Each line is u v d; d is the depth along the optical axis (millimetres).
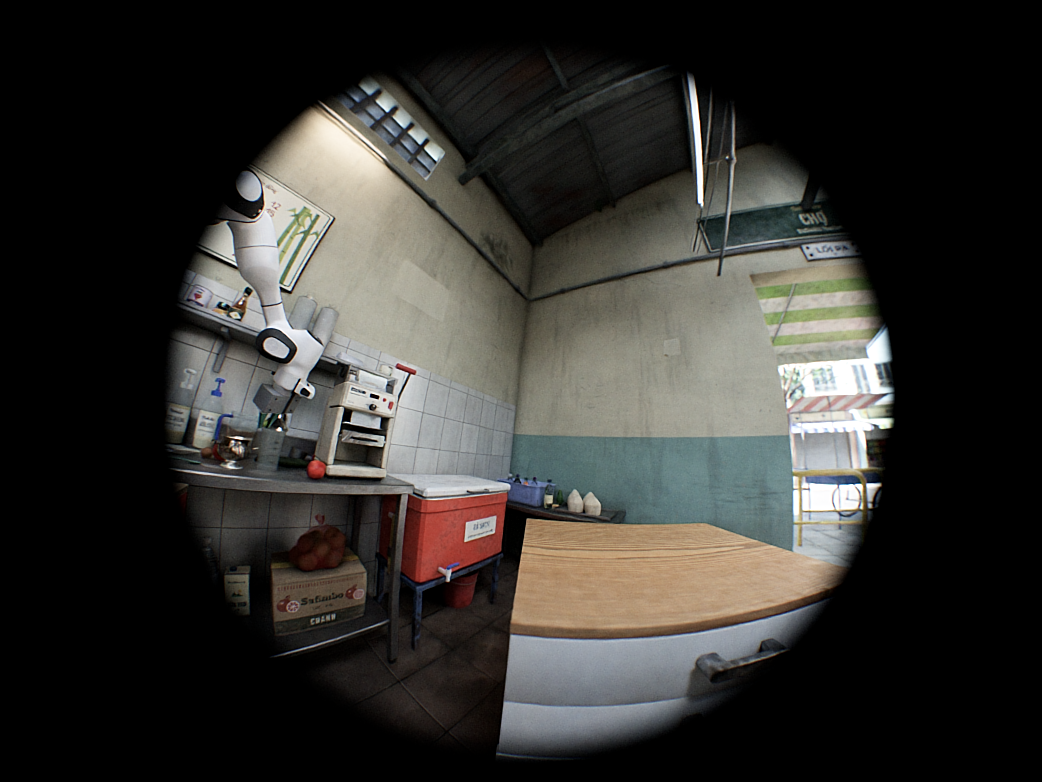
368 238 1234
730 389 1528
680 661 231
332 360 938
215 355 631
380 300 1333
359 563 819
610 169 2227
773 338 2604
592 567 457
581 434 2109
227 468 450
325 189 960
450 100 1449
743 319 1564
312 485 592
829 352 2374
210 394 615
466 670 734
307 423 970
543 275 2939
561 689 231
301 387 568
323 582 638
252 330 653
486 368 2199
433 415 1660
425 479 1228
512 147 1579
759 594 279
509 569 1802
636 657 240
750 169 1682
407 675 644
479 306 2151
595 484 1917
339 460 873
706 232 1857
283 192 767
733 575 365
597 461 1963
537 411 2431
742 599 277
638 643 246
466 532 1146
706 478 1477
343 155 1001
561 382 2368
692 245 1936
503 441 2349
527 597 331
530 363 2652
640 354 1997
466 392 1958
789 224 1397
